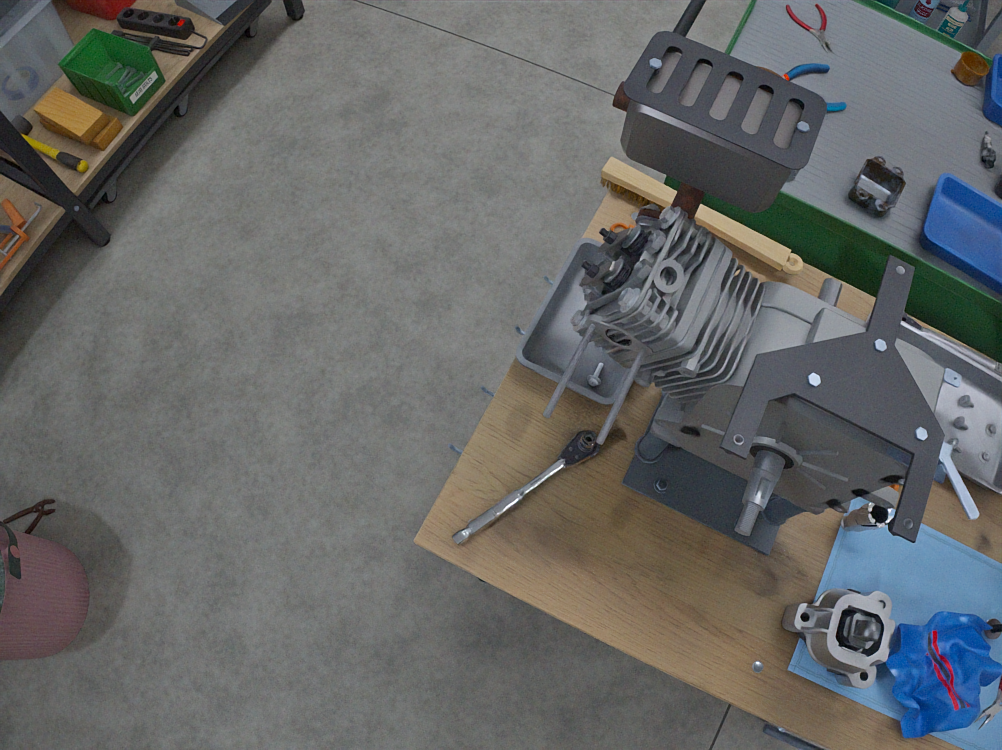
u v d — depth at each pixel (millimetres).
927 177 863
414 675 1409
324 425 1601
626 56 2031
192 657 1407
